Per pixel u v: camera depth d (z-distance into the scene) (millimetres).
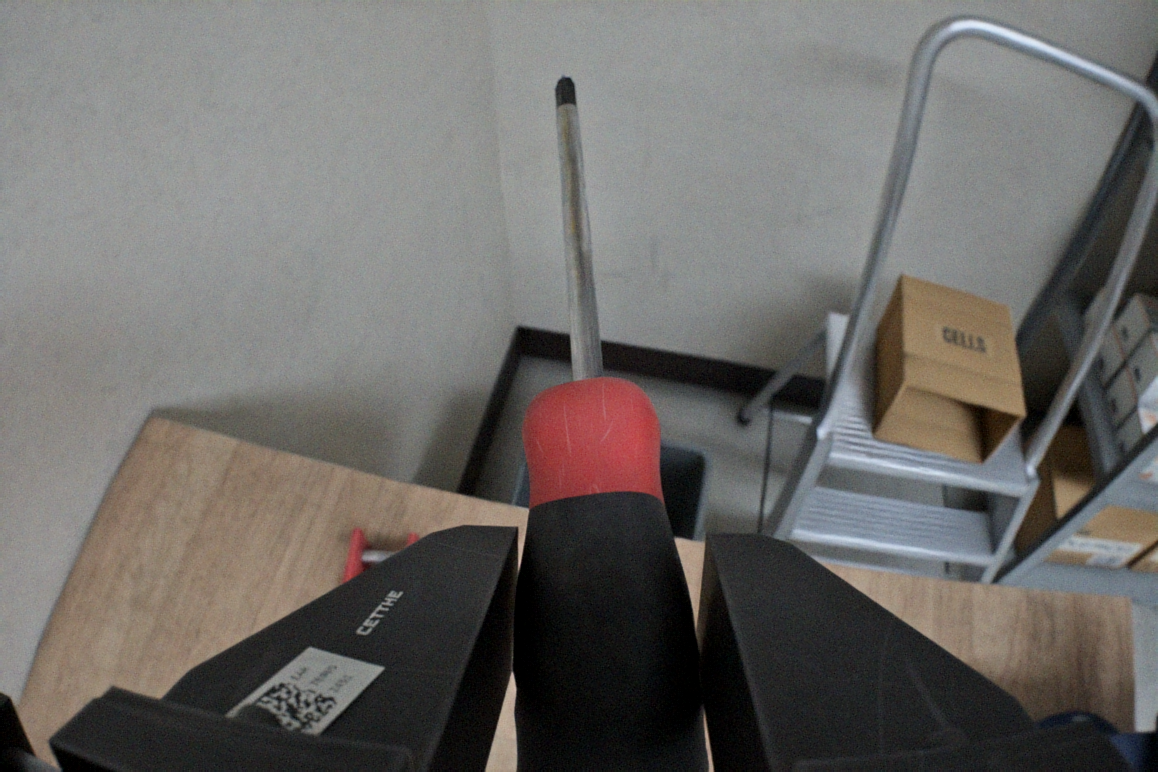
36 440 331
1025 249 1014
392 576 104
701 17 876
